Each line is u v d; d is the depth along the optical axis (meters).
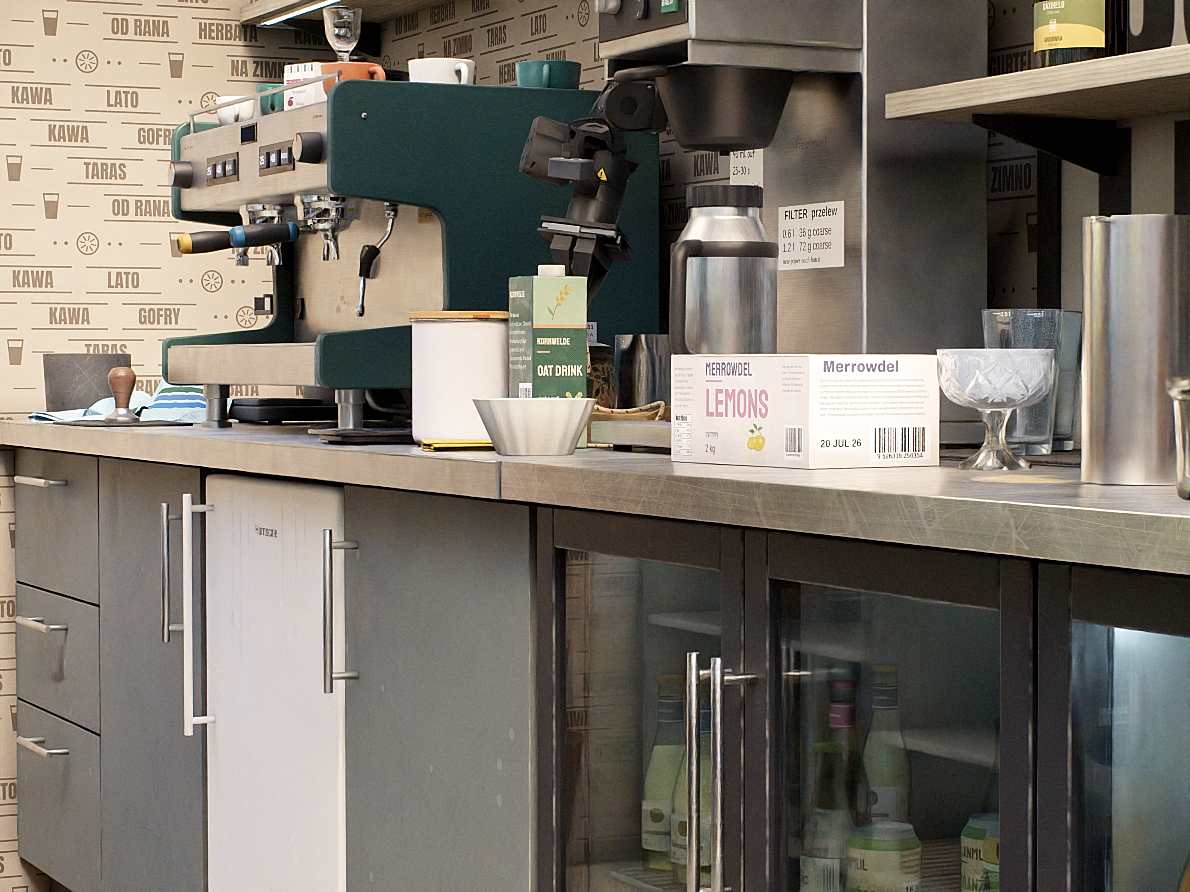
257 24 4.999
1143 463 2.242
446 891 3.073
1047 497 2.055
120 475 4.243
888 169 3.073
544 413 2.957
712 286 3.059
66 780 4.566
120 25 4.929
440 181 3.750
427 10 4.813
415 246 3.940
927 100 2.923
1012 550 1.996
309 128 3.779
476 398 3.265
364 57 4.616
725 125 3.052
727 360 2.705
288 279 4.413
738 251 3.056
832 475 2.458
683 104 3.063
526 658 2.866
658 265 3.902
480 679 2.977
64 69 4.886
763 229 3.098
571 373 3.214
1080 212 3.078
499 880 2.938
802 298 3.185
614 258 3.339
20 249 4.860
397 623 3.196
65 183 4.892
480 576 2.973
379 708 3.253
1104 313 2.255
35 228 4.870
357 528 3.310
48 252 4.882
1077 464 2.641
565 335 3.210
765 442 2.652
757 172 3.747
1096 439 2.265
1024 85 2.760
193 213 4.339
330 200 3.888
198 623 3.892
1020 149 3.182
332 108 3.679
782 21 3.007
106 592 4.325
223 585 3.785
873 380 2.630
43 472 4.673
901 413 2.649
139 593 4.158
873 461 2.633
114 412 4.379
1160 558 1.838
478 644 2.980
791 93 3.201
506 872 2.921
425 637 3.118
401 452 3.097
